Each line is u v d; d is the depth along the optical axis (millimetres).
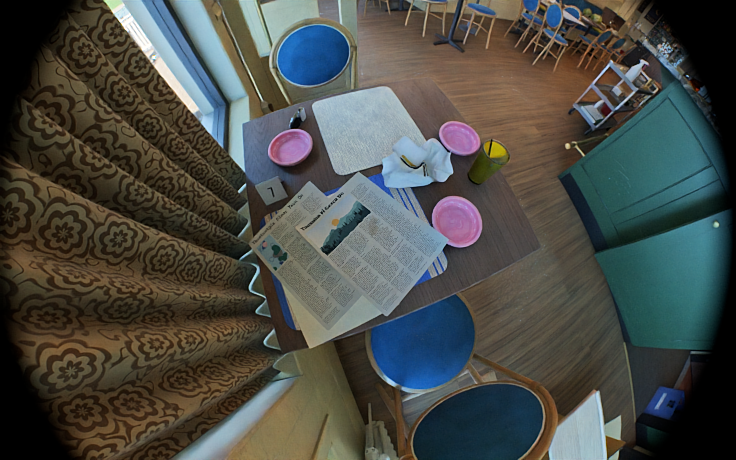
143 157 265
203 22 494
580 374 902
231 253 570
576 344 976
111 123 187
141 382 163
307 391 494
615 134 798
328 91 1390
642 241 697
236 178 660
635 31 2142
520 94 1719
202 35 537
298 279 443
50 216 98
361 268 449
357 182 516
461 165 536
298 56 732
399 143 505
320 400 569
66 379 67
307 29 652
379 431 792
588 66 2266
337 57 797
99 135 178
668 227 589
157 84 283
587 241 1207
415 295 434
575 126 1616
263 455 218
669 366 743
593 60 2441
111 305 157
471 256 458
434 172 515
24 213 70
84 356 89
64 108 113
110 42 157
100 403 98
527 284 1130
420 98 622
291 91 1288
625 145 760
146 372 169
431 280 443
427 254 454
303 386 494
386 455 565
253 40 868
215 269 426
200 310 336
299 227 465
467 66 1838
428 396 952
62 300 97
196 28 501
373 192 507
